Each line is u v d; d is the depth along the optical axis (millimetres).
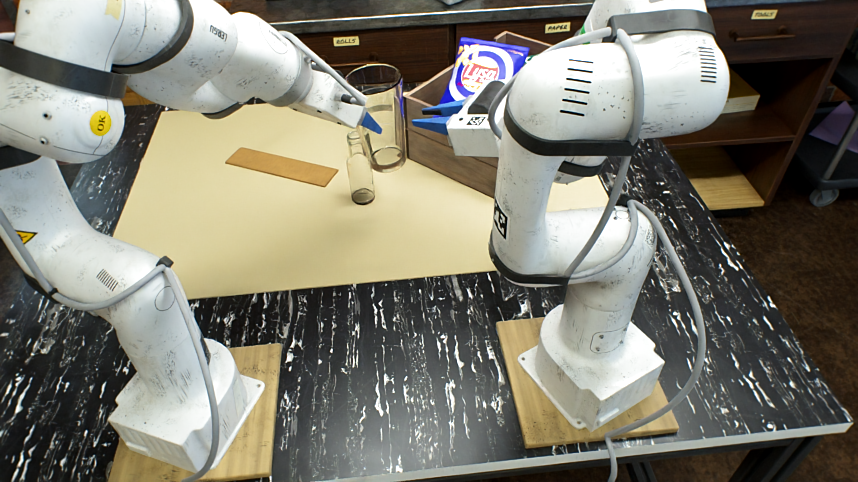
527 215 545
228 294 958
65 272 611
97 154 504
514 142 504
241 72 667
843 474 1604
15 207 589
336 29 1612
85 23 461
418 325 905
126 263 601
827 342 1909
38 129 467
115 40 490
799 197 2415
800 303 2026
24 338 911
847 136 2098
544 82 464
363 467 748
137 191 1157
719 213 2326
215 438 609
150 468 743
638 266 631
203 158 1228
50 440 787
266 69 675
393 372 846
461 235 1040
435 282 966
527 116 478
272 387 821
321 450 766
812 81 1922
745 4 1651
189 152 1245
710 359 845
